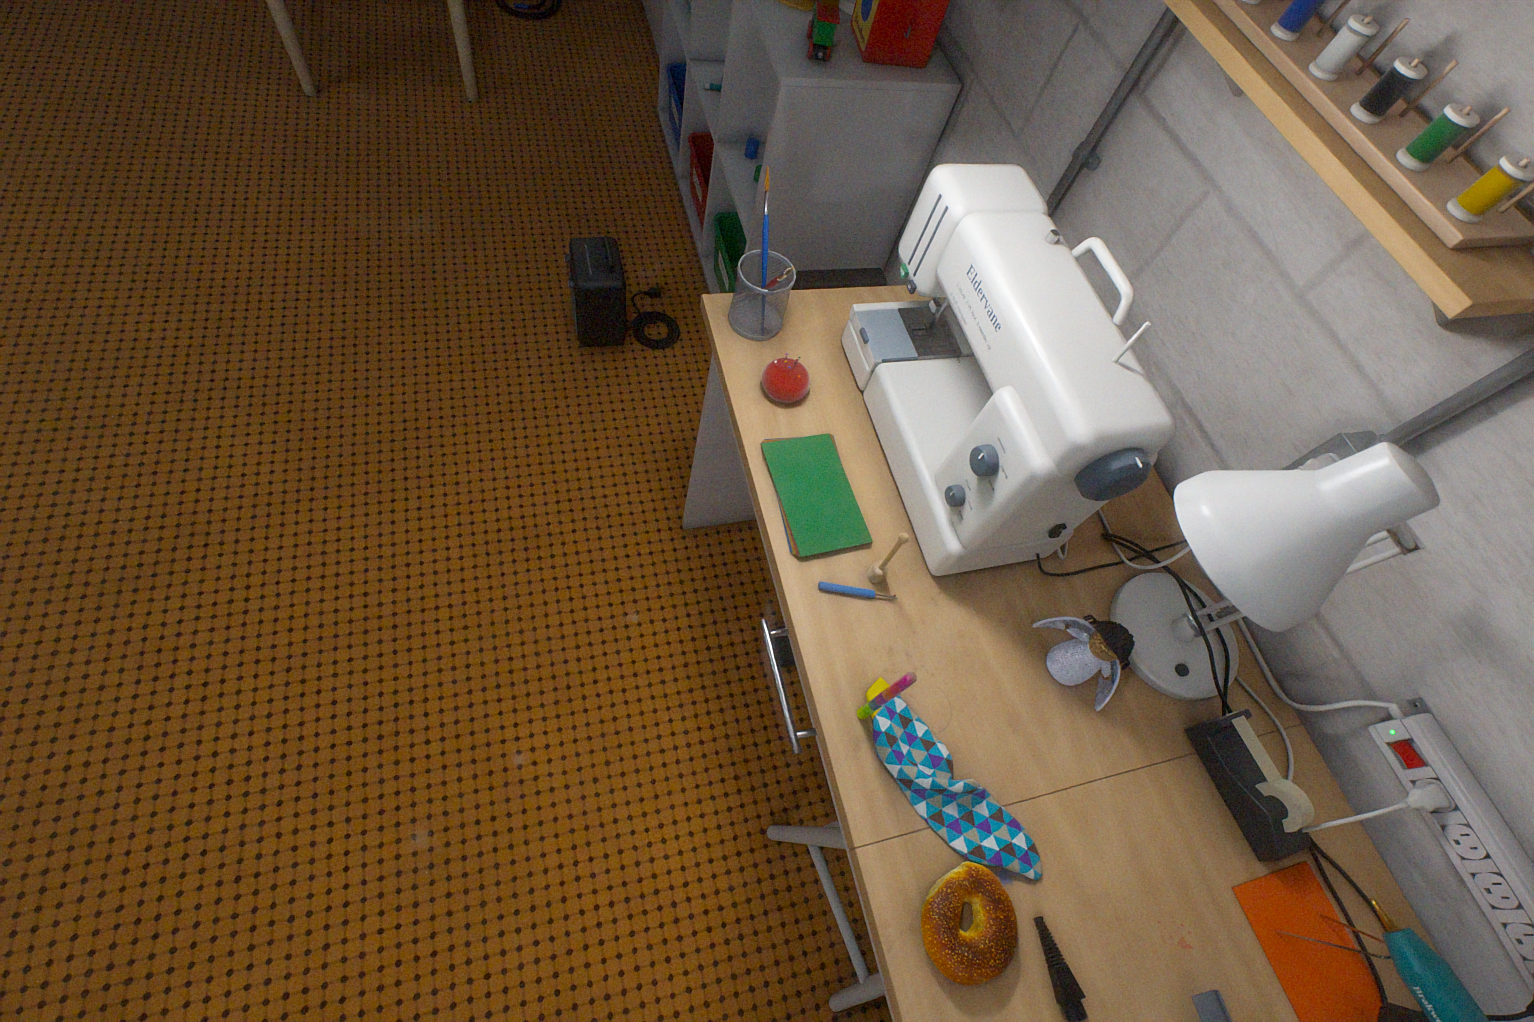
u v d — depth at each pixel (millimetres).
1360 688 834
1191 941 724
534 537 1599
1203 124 928
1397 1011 663
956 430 897
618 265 1732
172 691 1324
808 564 857
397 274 1895
